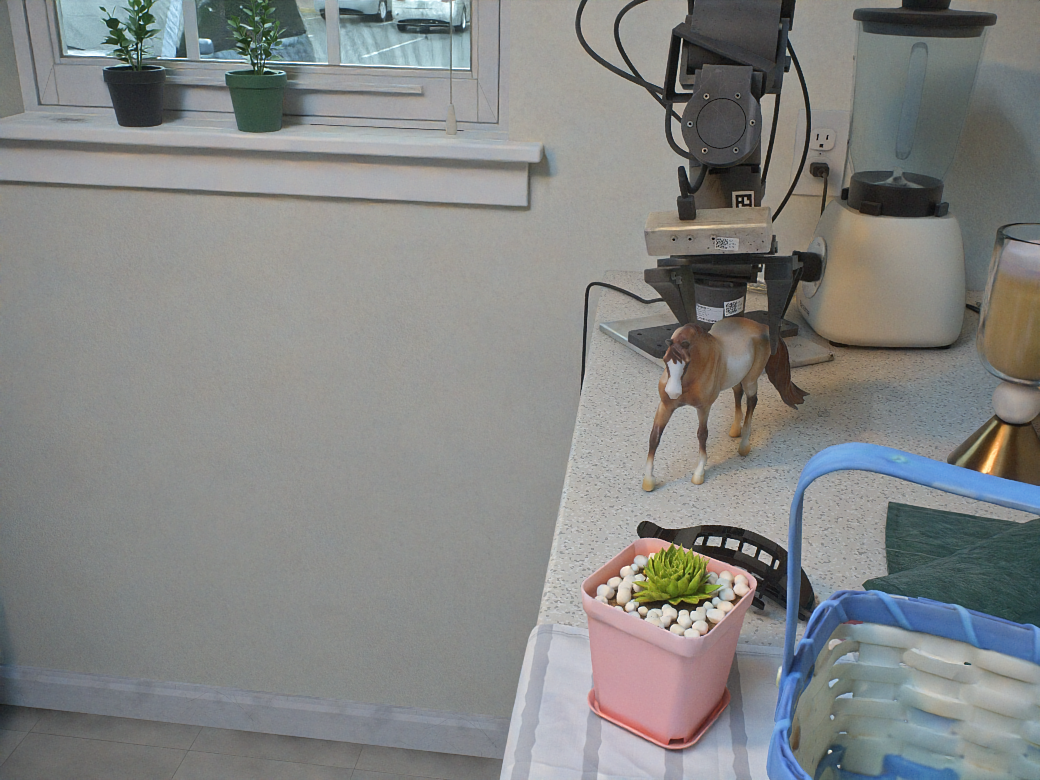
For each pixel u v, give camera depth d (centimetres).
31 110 157.5
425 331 155.7
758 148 81.1
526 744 57.7
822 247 120.6
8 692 193.2
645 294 136.8
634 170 142.4
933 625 49.8
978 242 140.1
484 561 169.9
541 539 166.9
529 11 136.3
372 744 186.5
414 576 172.9
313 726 186.7
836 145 137.2
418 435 162.6
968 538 79.4
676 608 57.6
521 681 64.0
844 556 77.4
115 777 177.9
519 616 173.2
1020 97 132.5
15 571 183.5
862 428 98.8
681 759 57.2
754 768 56.7
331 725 186.1
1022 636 48.4
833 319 118.1
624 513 82.7
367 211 149.7
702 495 85.7
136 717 191.4
